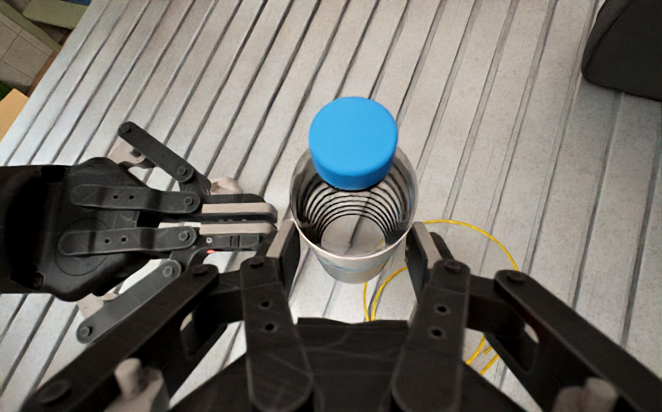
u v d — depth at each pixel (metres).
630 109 0.374
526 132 0.390
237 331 0.399
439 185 0.393
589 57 0.360
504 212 0.369
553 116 0.389
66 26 1.438
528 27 0.430
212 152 0.474
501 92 0.411
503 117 0.401
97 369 0.072
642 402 0.062
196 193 0.174
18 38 1.599
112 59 0.576
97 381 0.070
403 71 0.448
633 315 0.318
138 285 0.161
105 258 0.168
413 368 0.062
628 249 0.334
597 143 0.370
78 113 0.552
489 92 0.418
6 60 1.583
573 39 0.412
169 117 0.509
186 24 0.562
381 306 0.366
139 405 0.072
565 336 0.078
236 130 0.476
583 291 0.332
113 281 0.180
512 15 0.453
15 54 1.607
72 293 0.165
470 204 0.379
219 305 0.109
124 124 0.191
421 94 0.433
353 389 0.067
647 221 0.341
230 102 0.494
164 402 0.078
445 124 0.414
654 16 0.292
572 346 0.076
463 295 0.087
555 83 0.400
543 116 0.391
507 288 0.097
